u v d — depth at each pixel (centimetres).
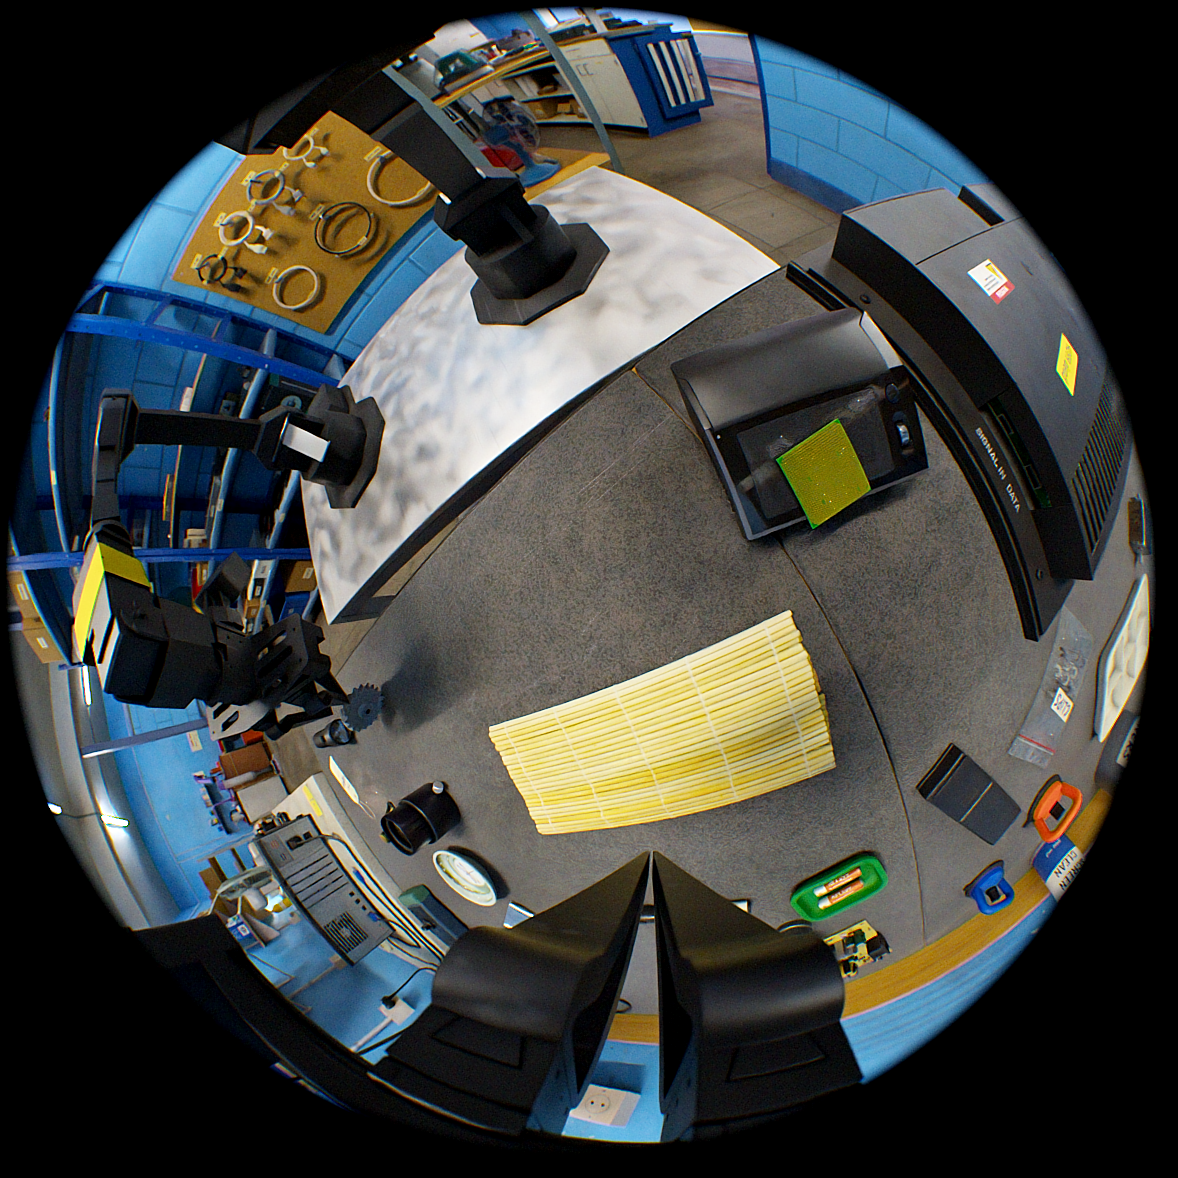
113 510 6.2
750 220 70.7
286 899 90.3
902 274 7.4
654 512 20.1
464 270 37.0
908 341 10.4
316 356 81.0
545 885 25.6
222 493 70.5
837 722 16.0
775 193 61.6
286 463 36.6
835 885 13.8
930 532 13.0
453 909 33.5
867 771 14.8
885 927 11.2
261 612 134.1
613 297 28.6
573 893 24.3
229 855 177.4
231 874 159.1
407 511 41.3
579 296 30.1
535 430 33.8
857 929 12.5
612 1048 16.6
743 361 12.5
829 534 16.0
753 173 61.7
